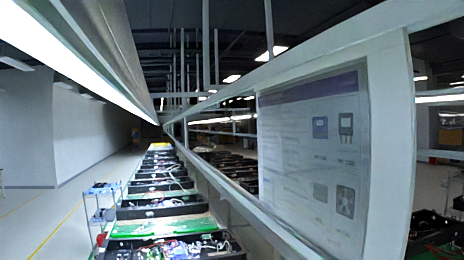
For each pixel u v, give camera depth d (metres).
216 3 3.374
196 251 1.762
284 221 0.431
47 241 3.257
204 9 2.344
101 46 0.217
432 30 3.733
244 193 0.665
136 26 3.937
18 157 6.362
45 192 6.247
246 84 0.554
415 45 4.777
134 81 0.554
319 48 0.292
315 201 0.338
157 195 3.391
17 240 3.118
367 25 0.211
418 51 5.200
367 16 0.209
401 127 0.195
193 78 12.338
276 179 0.457
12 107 6.249
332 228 0.300
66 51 0.415
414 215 1.789
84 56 0.217
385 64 0.206
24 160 6.429
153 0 3.089
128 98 0.589
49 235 3.490
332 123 0.297
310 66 0.329
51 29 0.135
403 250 0.191
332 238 0.299
